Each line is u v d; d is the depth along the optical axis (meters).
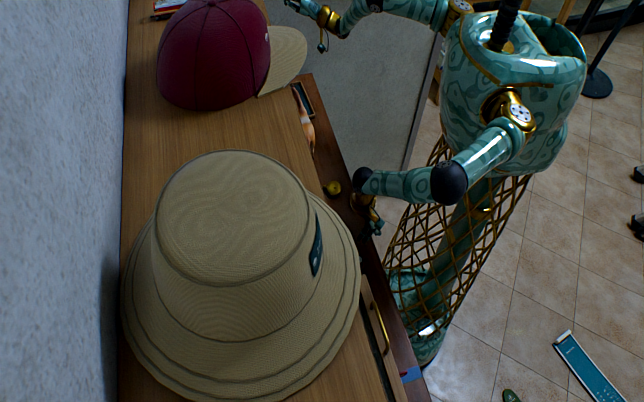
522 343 1.956
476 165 0.761
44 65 0.346
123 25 0.703
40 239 0.291
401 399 0.816
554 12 3.745
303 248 0.378
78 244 0.360
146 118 0.607
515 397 1.799
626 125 2.901
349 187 1.243
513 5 0.855
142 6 0.775
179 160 0.565
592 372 1.884
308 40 1.534
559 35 0.994
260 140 0.595
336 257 0.456
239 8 0.606
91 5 0.518
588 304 2.090
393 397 0.824
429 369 1.864
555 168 2.621
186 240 0.371
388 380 0.839
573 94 0.915
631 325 2.041
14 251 0.257
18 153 0.280
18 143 0.282
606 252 2.278
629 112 2.984
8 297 0.244
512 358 1.912
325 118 1.409
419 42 1.701
